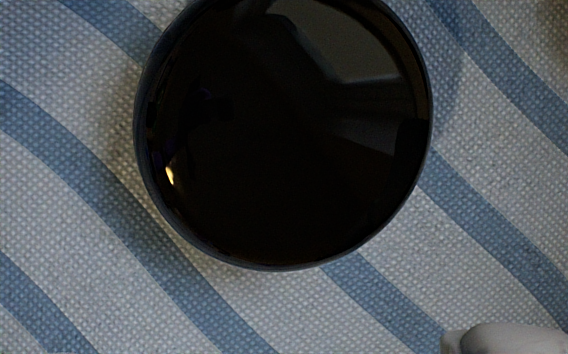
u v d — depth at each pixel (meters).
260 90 0.234
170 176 0.236
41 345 0.257
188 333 0.267
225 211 0.240
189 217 0.240
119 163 0.252
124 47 0.247
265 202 0.241
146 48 0.248
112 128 0.250
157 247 0.260
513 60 0.274
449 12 0.266
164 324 0.265
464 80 0.272
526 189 0.284
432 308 0.284
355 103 0.241
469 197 0.280
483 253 0.285
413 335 0.285
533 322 0.294
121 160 0.252
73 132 0.248
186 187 0.237
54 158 0.248
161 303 0.263
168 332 0.265
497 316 0.290
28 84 0.242
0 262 0.250
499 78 0.274
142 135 0.236
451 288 0.284
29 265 0.252
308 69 0.236
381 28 0.242
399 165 0.249
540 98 0.279
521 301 0.291
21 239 0.250
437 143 0.274
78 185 0.251
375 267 0.277
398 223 0.276
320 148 0.240
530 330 0.115
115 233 0.256
